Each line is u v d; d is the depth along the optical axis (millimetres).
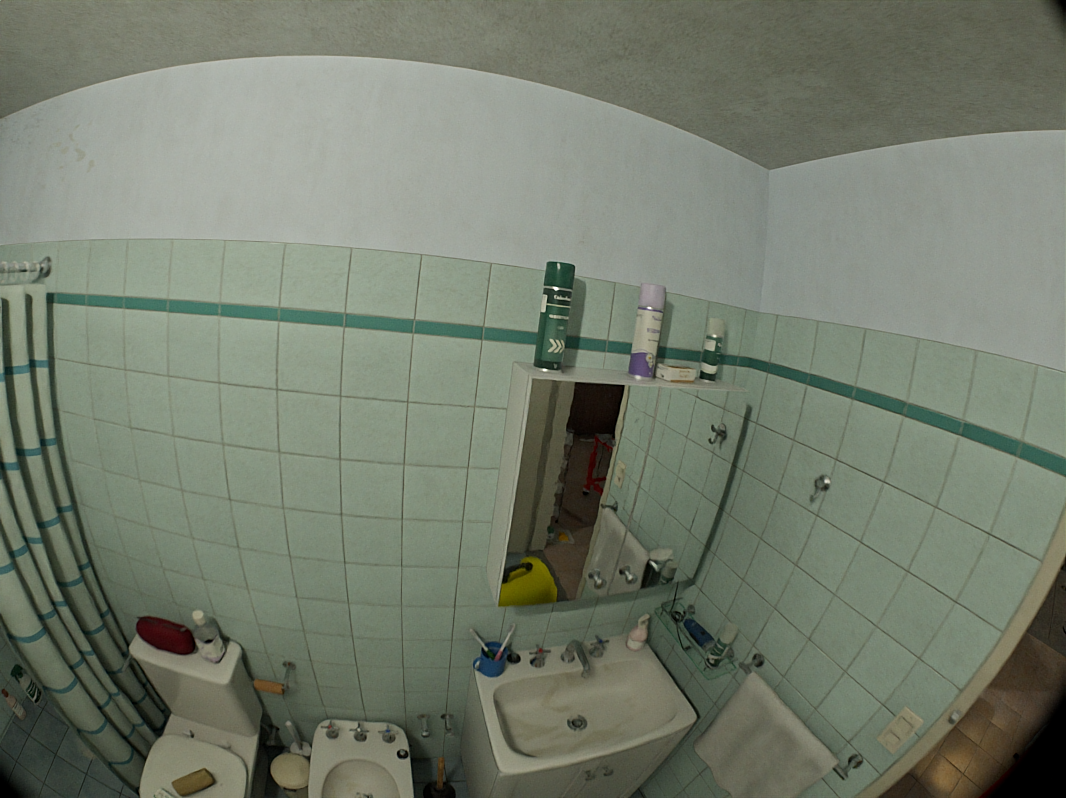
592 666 1028
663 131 899
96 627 607
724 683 872
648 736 733
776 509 898
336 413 847
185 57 573
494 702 900
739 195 980
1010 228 293
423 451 905
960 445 415
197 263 717
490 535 977
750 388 1071
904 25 239
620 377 874
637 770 808
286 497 850
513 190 850
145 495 756
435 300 854
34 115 454
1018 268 287
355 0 505
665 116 859
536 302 903
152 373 725
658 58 615
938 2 152
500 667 958
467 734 1037
